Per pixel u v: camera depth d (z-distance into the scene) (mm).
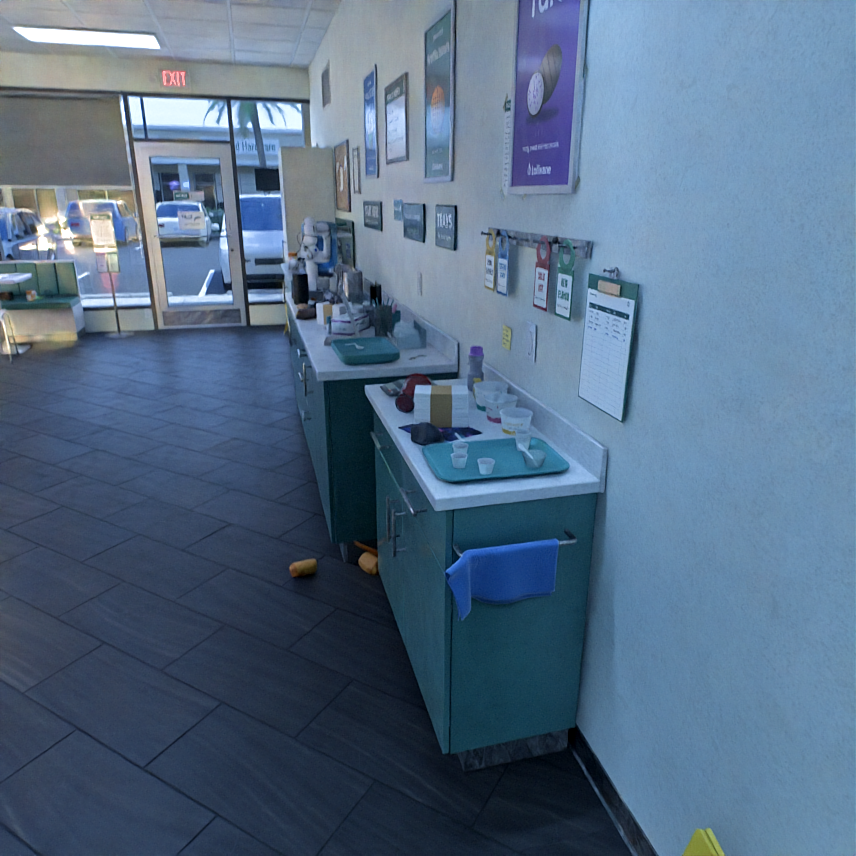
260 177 7872
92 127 7286
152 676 2278
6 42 6434
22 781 1868
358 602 2700
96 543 3143
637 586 1567
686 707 1414
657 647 1504
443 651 1731
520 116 1973
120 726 2063
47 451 4260
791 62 1007
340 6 5079
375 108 4031
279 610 2645
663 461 1421
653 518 1477
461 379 2568
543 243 1849
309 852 1672
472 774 1900
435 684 1857
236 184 7861
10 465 4038
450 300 2871
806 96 986
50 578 2854
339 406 2750
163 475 3908
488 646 1755
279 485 3783
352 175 5193
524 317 2093
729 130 1147
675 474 1383
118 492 3681
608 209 1553
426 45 2871
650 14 1336
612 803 1770
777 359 1084
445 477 1628
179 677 2274
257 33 6010
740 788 1264
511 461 1768
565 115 1700
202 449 4311
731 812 1296
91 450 4281
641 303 1452
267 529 3285
